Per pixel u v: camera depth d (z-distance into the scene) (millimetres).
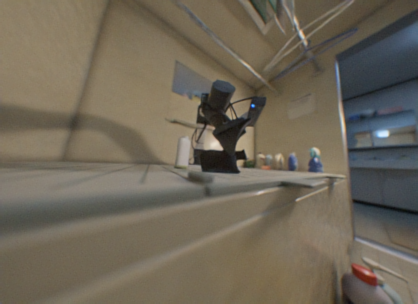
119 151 579
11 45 259
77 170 154
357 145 1529
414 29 872
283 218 138
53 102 384
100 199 52
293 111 995
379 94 1510
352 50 766
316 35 808
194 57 906
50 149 402
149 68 696
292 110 1004
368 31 683
